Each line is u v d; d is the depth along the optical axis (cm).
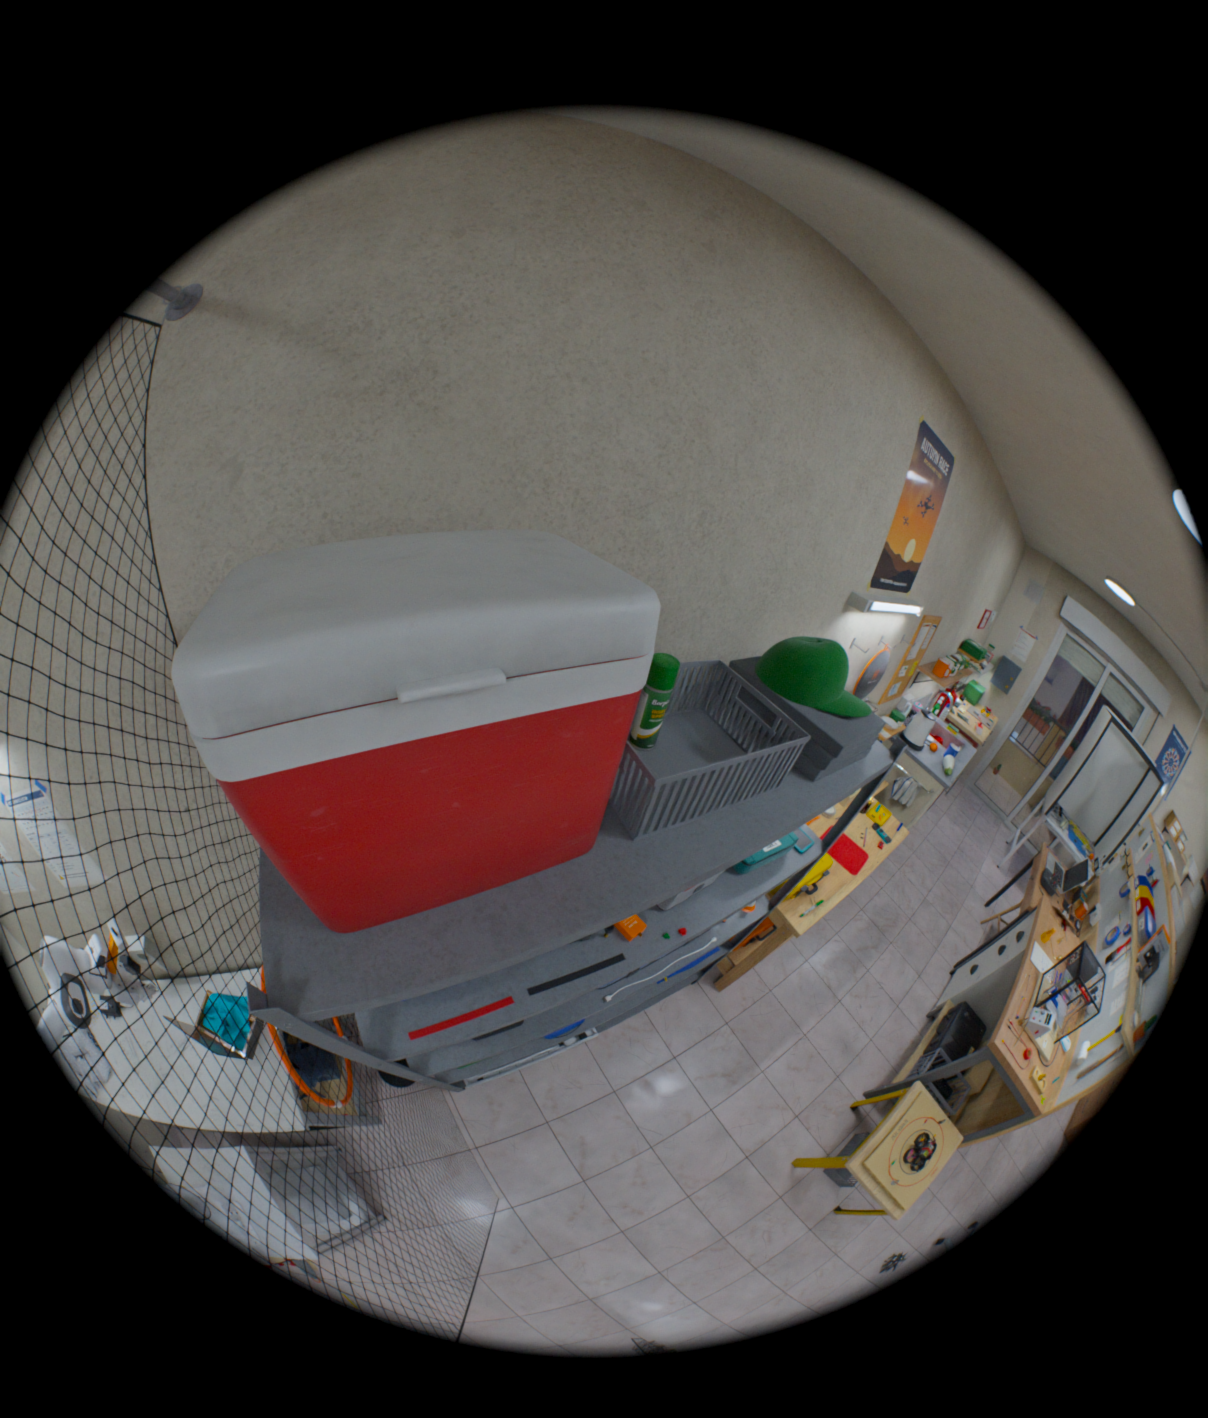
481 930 40.6
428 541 36.1
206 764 19.3
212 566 33.9
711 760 69.4
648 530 62.8
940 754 203.6
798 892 129.1
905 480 85.0
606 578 32.6
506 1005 61.9
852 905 214.5
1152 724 122.0
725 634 88.6
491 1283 43.1
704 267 33.6
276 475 32.6
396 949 36.7
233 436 26.4
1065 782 189.7
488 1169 92.5
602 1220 78.5
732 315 41.1
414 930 38.9
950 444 84.4
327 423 32.1
